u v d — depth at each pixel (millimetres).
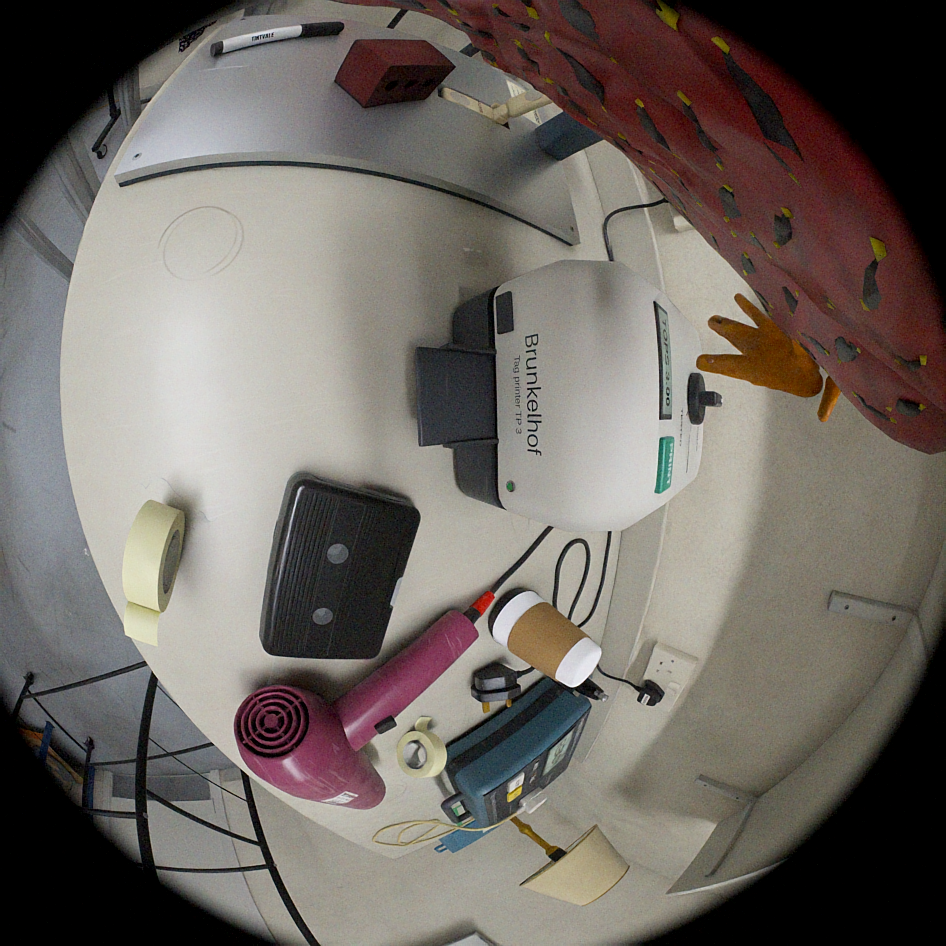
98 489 89
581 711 291
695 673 332
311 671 179
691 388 159
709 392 149
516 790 238
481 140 178
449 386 158
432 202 184
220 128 67
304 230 139
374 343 181
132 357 95
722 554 309
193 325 115
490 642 287
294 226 135
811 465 194
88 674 368
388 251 174
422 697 245
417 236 184
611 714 484
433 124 150
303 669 175
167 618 117
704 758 269
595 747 522
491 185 193
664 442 130
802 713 135
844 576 142
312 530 146
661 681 370
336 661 190
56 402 364
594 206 313
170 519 97
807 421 193
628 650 431
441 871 424
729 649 286
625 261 331
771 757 145
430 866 449
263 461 153
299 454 165
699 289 273
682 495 358
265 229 125
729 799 169
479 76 155
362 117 119
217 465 137
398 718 231
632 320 118
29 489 287
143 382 103
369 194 156
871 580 100
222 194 100
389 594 178
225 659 140
